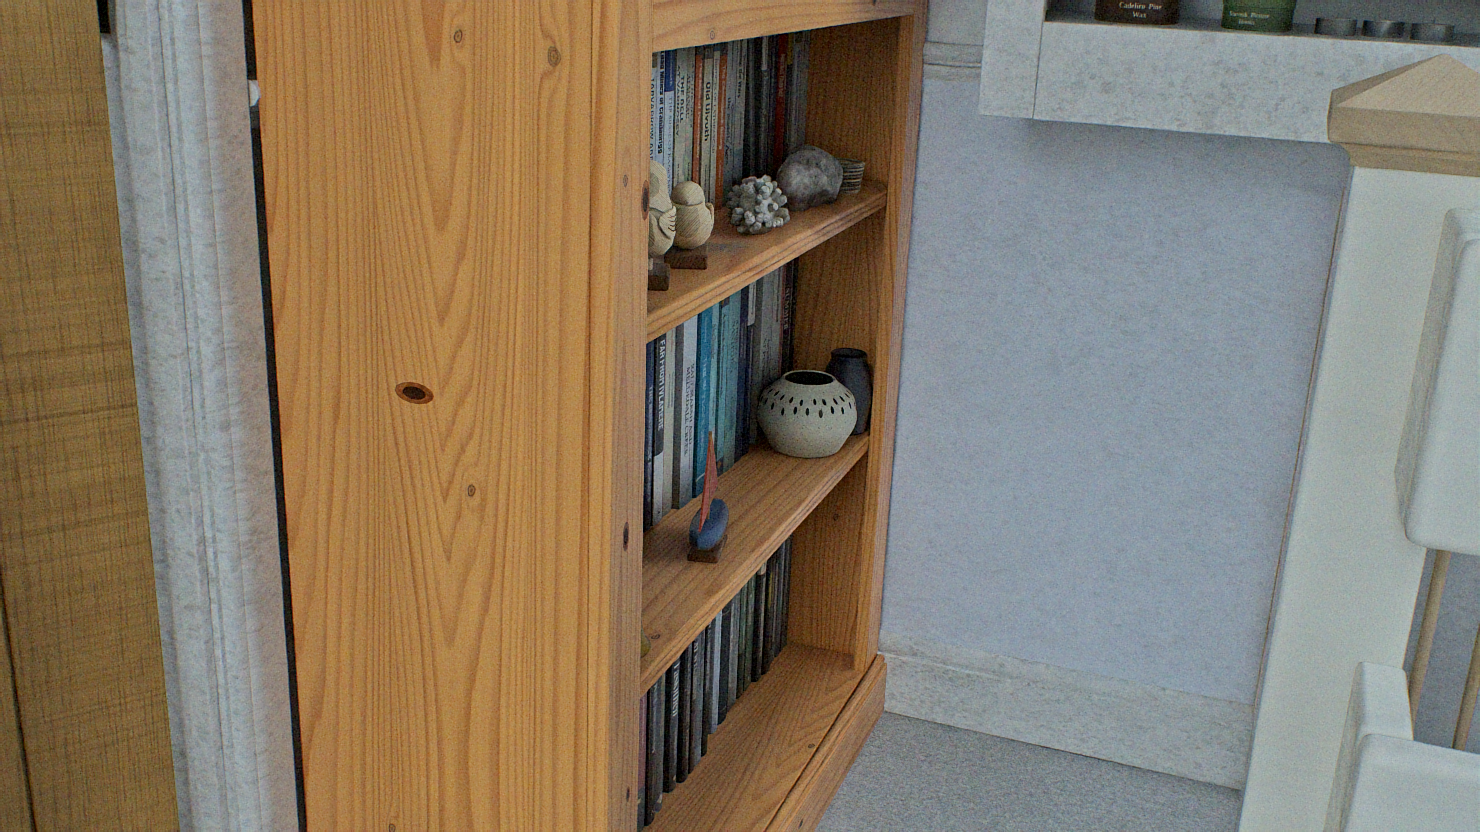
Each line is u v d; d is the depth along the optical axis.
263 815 1.257
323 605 1.227
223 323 1.114
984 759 1.967
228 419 1.137
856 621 1.981
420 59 1.044
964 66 1.781
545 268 1.057
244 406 1.146
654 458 1.549
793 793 1.708
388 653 1.217
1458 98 0.923
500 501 1.131
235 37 1.073
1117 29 1.431
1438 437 0.862
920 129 1.831
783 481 1.719
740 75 1.608
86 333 1.077
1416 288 0.967
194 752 1.221
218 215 1.088
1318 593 1.048
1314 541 1.039
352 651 1.231
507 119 1.033
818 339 1.928
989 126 1.799
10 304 1.041
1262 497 1.812
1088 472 1.882
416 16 1.035
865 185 1.803
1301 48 1.377
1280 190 1.701
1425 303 0.967
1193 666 1.908
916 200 1.859
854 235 1.869
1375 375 0.992
